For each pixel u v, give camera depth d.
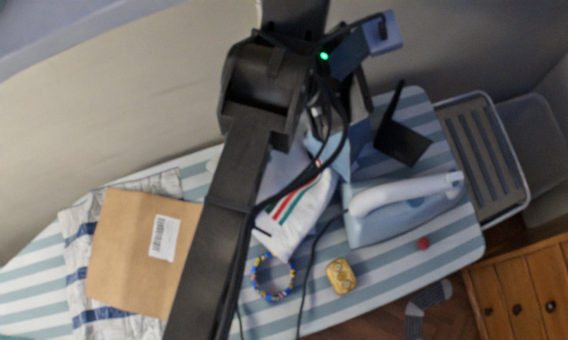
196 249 0.246
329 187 0.635
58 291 0.641
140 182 0.718
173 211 0.692
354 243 0.636
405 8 0.619
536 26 0.818
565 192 1.243
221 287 0.237
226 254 0.245
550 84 1.204
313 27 0.339
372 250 0.679
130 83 0.559
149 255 0.656
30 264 0.656
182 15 0.476
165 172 0.725
